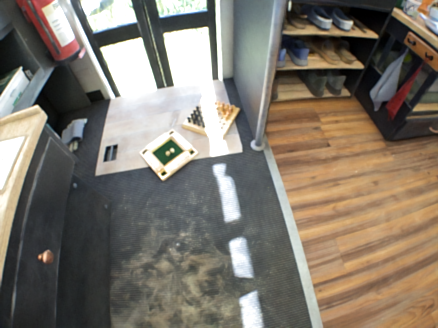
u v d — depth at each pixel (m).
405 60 0.961
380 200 0.877
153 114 1.218
